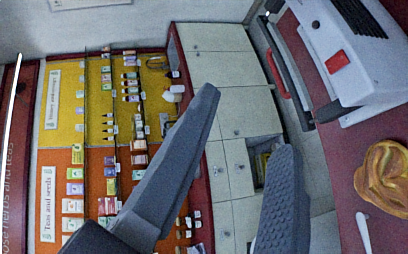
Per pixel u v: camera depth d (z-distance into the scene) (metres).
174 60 2.074
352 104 0.171
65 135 1.973
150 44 2.206
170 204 0.064
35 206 1.729
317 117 0.261
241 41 1.707
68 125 2.010
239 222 1.138
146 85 2.094
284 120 1.414
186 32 1.798
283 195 0.083
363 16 0.175
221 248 1.089
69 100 2.116
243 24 1.809
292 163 0.090
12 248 1.586
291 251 0.058
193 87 1.570
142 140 1.696
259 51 1.692
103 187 1.748
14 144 1.991
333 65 0.189
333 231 0.643
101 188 1.746
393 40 0.157
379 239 0.190
